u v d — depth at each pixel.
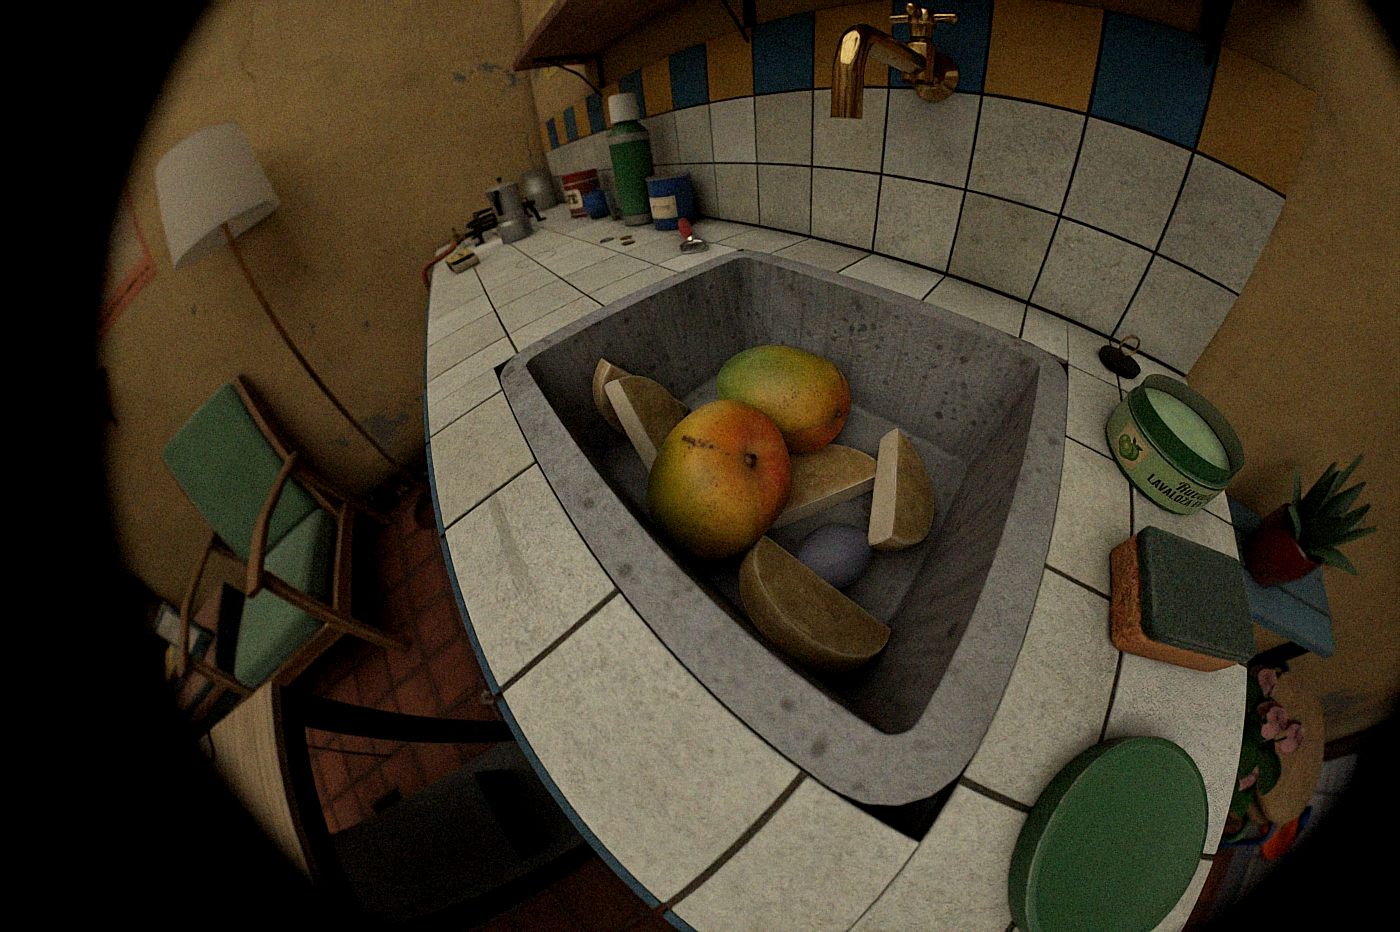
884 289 0.364
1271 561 0.128
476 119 0.756
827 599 0.221
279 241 0.338
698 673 0.105
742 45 0.375
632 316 0.353
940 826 0.055
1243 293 0.168
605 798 0.062
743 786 0.073
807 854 0.052
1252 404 0.191
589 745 0.077
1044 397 0.227
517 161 0.967
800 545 0.267
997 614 0.118
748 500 0.224
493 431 0.204
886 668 0.167
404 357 0.883
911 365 0.364
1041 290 0.335
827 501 0.327
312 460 0.588
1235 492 0.229
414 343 0.905
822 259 0.442
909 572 0.281
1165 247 0.213
